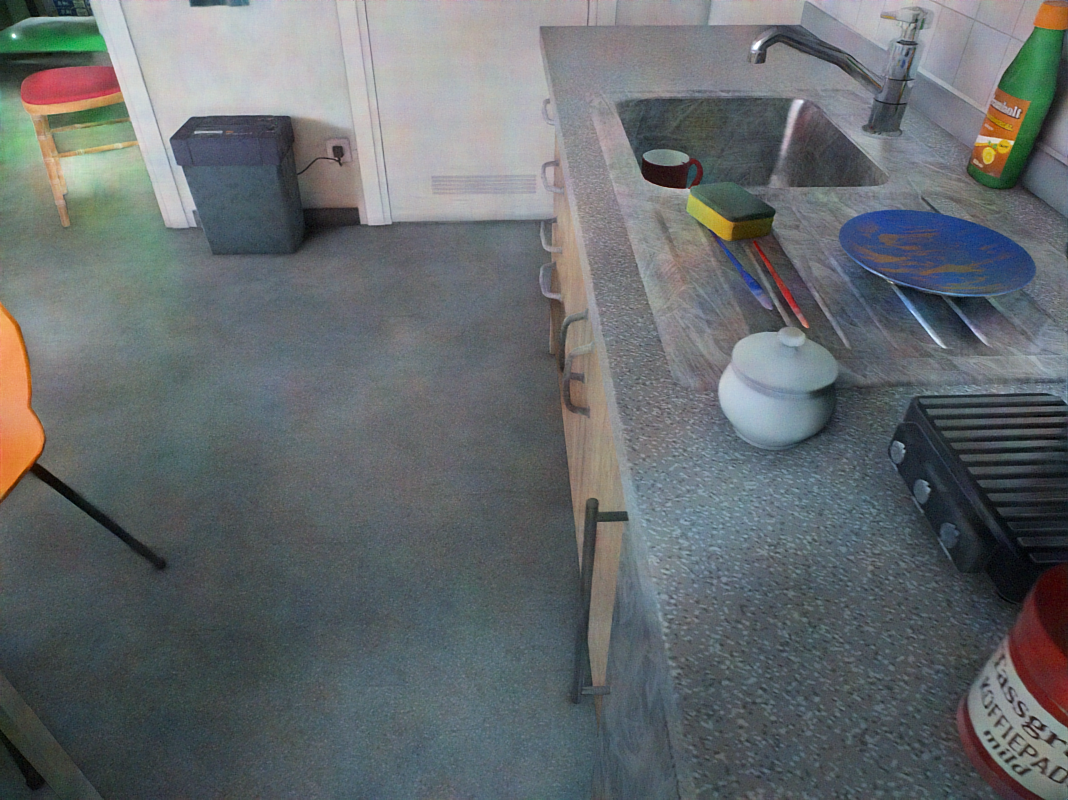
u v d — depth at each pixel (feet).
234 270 8.729
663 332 2.345
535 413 6.703
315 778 4.191
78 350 7.448
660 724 1.892
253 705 4.529
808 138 4.214
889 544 1.690
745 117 4.321
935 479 1.676
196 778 4.189
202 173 8.339
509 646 4.851
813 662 1.457
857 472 1.872
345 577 5.278
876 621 1.531
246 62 8.426
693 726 1.356
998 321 2.446
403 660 4.769
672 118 4.308
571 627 4.964
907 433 1.794
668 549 1.677
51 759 3.599
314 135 8.965
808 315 2.471
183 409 6.731
